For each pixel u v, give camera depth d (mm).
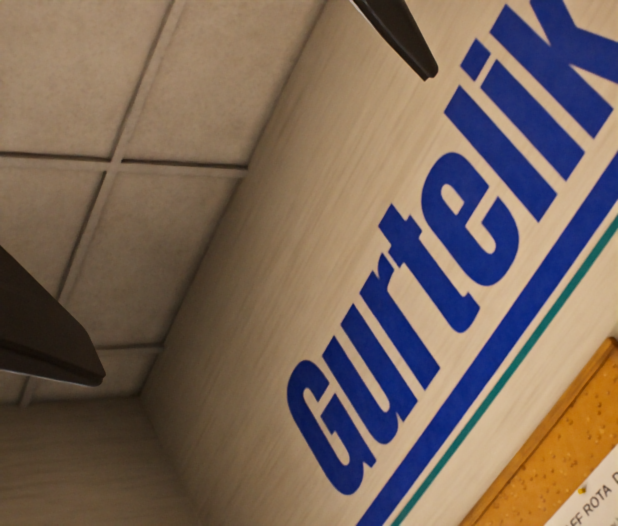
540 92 1842
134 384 2969
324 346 2333
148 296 2740
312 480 2368
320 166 2344
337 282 2297
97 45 2134
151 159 2419
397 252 2142
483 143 1952
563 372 1803
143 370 2944
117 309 2720
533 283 1857
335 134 2302
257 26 2289
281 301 2461
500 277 1920
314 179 2361
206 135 2444
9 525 2500
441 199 2041
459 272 2004
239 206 2601
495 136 1928
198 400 2757
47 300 180
